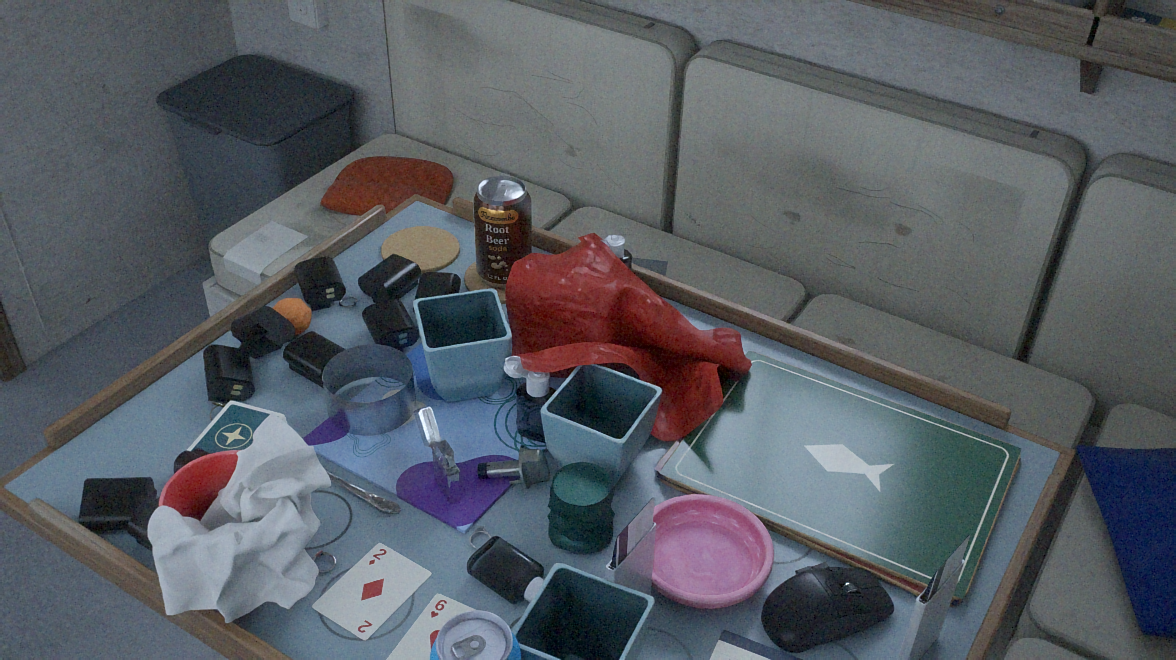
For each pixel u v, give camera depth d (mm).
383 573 1022
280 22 2374
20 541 1964
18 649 1796
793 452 1138
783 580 1028
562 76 1921
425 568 1029
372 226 1441
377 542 1051
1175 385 1611
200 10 2374
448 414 1180
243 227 1930
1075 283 1616
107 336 2397
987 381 1663
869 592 998
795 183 1780
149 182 2421
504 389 1212
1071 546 1426
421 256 1395
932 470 1123
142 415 1174
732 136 1798
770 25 1765
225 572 922
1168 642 1314
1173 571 1295
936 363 1692
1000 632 1428
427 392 1205
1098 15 1355
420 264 1382
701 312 1331
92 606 1863
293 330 1224
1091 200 1542
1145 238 1525
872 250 1767
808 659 964
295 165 2239
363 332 1288
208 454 999
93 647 1802
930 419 1180
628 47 1821
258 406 1189
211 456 998
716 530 1061
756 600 1010
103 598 1875
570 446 1072
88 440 1144
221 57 2467
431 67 2075
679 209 1939
